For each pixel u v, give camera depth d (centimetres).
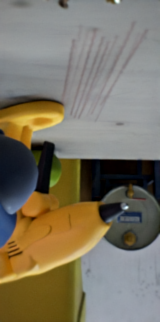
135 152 45.0
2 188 7.2
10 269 26.4
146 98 25.8
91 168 246.0
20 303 83.5
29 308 83.1
